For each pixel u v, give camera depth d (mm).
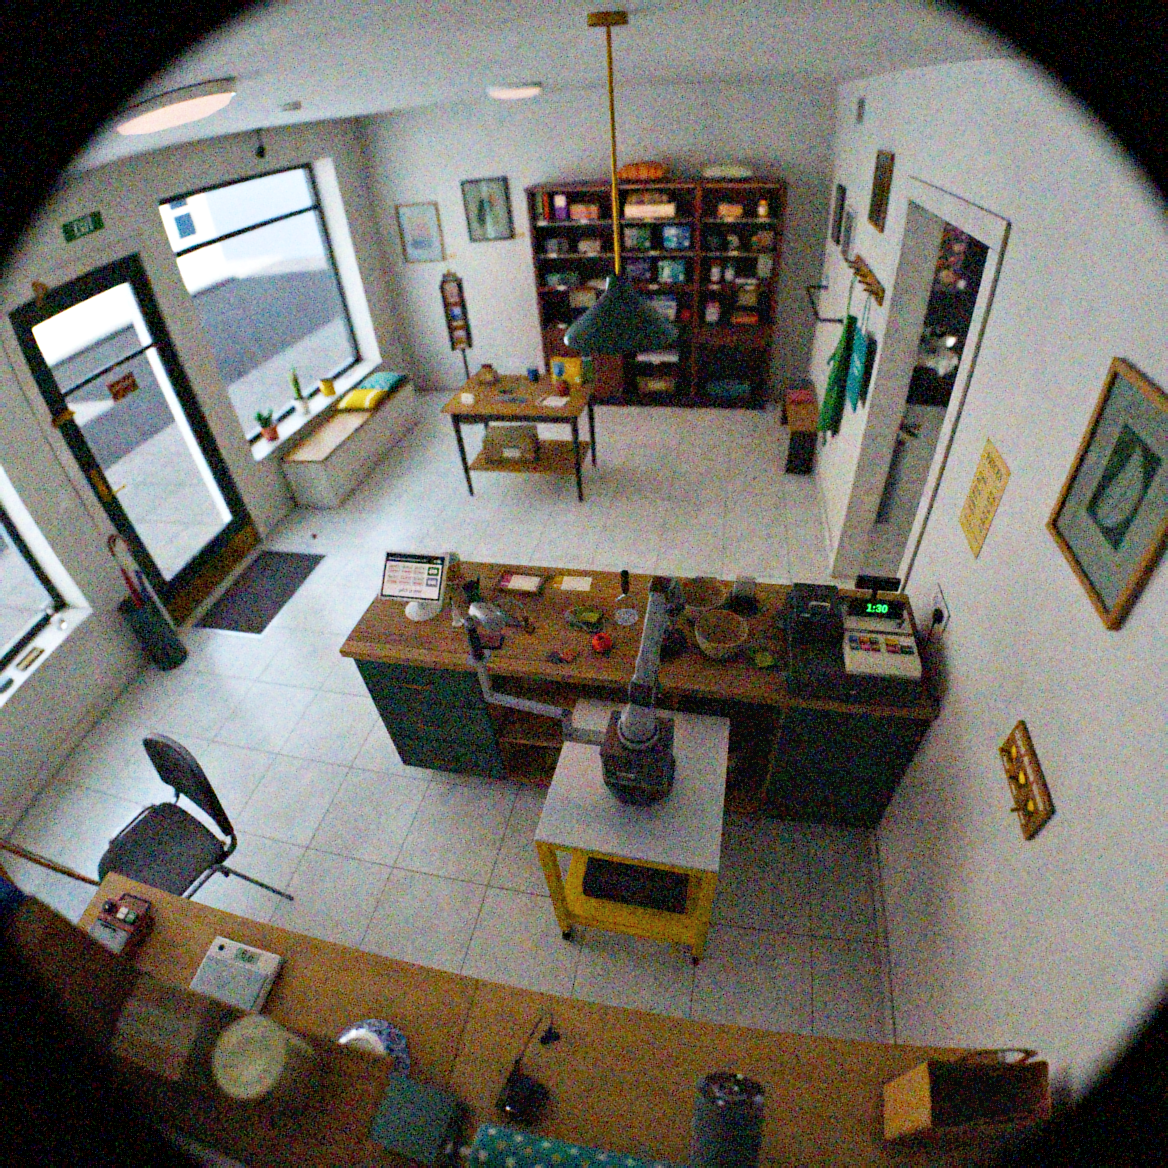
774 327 5588
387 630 2338
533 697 2380
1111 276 1054
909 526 4236
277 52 1027
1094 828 1035
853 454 3497
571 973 2198
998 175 1566
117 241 2991
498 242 5528
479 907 2406
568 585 2485
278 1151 657
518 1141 846
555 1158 820
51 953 647
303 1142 669
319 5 709
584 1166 810
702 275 5383
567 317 5784
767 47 1847
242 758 3015
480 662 1679
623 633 2253
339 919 2378
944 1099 1128
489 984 1392
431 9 906
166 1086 704
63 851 2595
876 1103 1144
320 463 4573
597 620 2316
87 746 3095
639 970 2193
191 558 3893
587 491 4827
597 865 2195
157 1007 709
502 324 6054
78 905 2388
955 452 1926
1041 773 1247
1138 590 969
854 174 3701
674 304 5528
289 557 4358
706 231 5131
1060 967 1057
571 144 4875
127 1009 701
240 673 3485
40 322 2626
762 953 2210
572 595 2437
